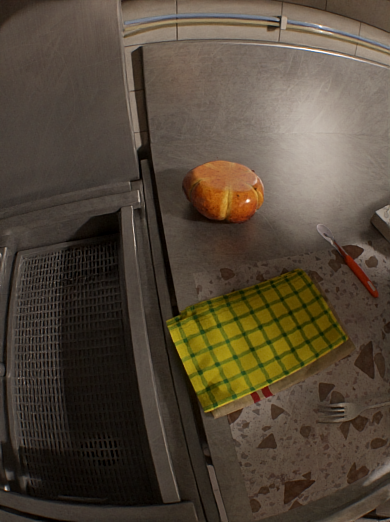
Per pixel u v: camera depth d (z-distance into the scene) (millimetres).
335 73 507
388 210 450
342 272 405
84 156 488
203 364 323
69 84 370
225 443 273
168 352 370
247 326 349
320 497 220
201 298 381
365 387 302
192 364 326
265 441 272
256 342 337
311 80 520
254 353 329
